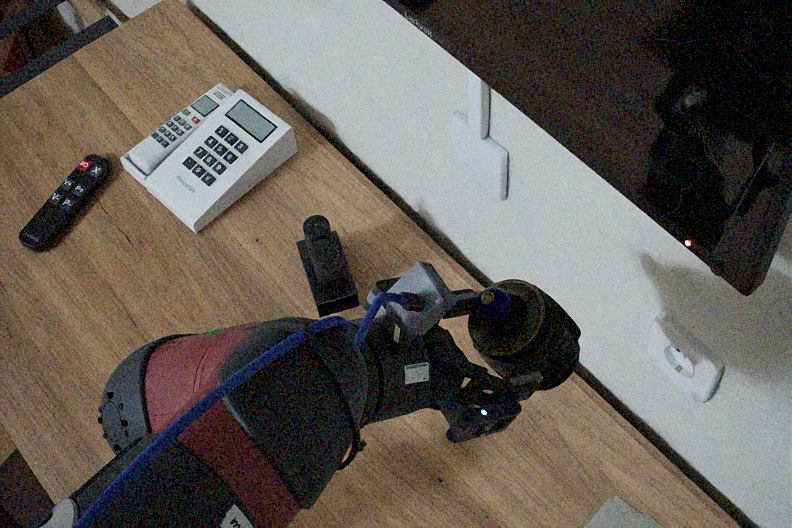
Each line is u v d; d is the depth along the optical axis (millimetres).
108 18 1930
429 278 708
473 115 1081
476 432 781
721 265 772
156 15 1578
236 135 1385
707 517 1144
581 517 1145
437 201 1316
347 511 1147
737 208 715
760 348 939
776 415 984
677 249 953
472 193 1223
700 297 970
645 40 687
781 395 957
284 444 500
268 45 1460
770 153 655
